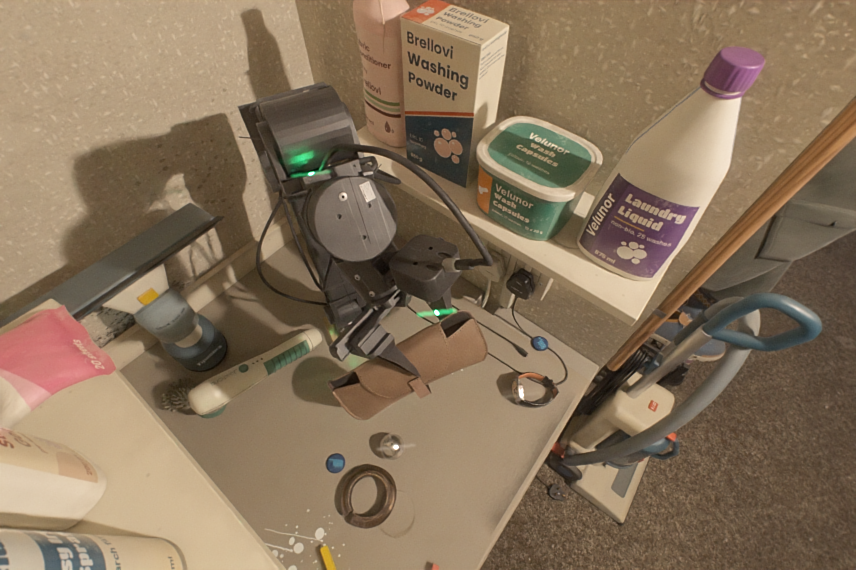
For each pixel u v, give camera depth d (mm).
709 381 833
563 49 458
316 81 801
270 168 540
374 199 294
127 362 787
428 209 838
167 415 736
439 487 674
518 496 668
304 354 785
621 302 459
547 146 483
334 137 328
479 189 512
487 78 450
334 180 285
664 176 369
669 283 571
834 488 1507
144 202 669
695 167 351
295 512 651
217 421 731
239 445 708
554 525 1422
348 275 376
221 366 790
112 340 757
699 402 846
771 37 346
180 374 780
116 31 530
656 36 395
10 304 599
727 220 464
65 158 557
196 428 723
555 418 741
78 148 563
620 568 1356
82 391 323
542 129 501
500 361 801
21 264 583
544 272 496
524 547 1385
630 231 427
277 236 930
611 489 1421
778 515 1454
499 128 499
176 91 620
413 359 432
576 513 1444
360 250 299
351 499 663
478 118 482
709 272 559
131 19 536
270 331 835
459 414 743
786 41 342
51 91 512
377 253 304
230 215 818
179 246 546
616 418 1105
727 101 317
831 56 332
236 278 897
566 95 490
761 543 1406
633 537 1406
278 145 312
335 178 298
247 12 642
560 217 475
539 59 483
